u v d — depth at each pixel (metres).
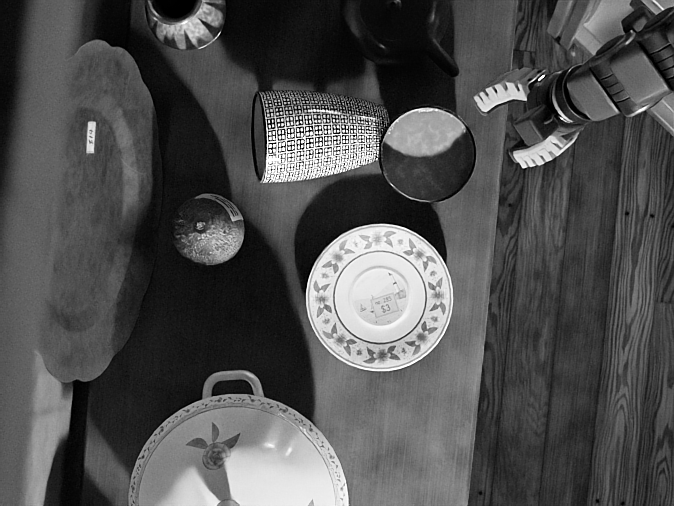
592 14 2.282
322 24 1.721
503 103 1.455
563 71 1.384
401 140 1.575
